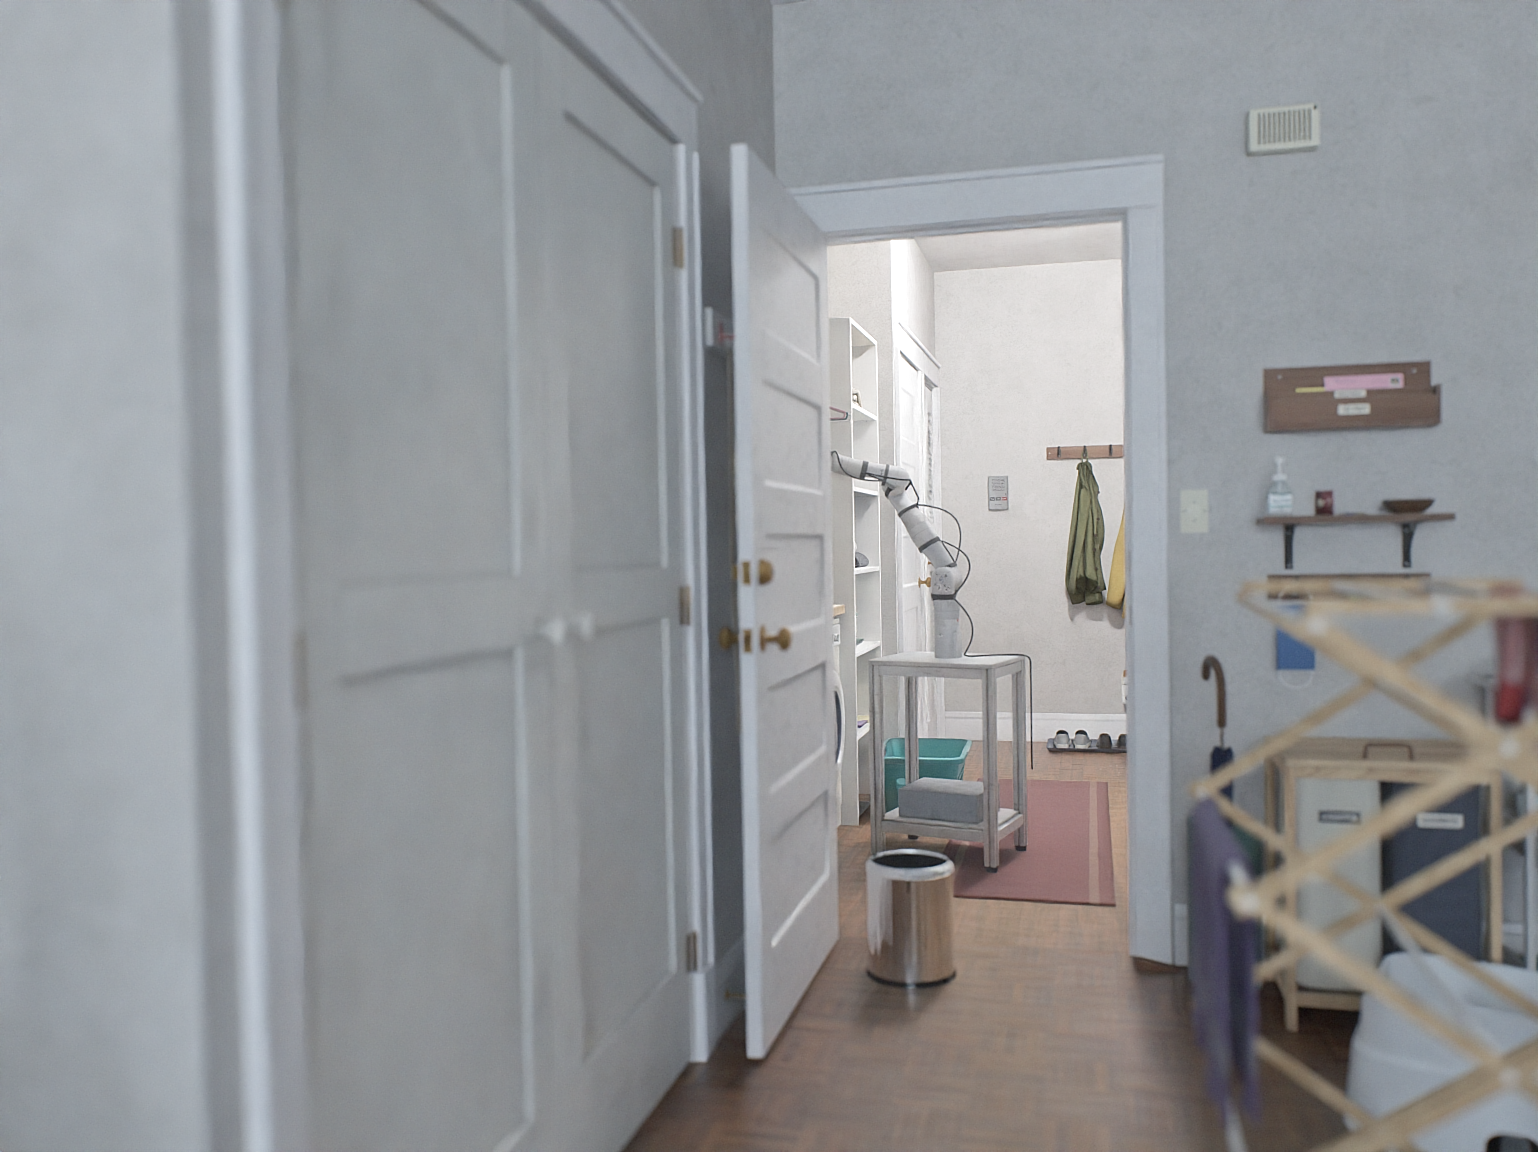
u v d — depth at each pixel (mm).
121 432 1246
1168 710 3309
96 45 1240
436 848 1714
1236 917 1696
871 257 5599
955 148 3432
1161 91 3291
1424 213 3140
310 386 1430
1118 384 6887
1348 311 3191
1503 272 3099
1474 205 3111
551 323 2074
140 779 1251
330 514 1465
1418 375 3147
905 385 5971
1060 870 4278
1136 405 3314
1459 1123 2250
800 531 3157
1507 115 3087
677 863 2670
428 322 1708
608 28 2275
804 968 3147
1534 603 1369
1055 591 7005
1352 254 3185
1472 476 3129
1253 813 3283
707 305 2912
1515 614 1492
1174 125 3286
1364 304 3181
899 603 5655
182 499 1230
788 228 3067
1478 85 3101
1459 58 3110
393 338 1622
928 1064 2724
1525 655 1520
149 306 1233
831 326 4995
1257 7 3226
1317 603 1426
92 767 1266
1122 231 3362
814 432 3381
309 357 1429
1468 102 3108
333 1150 1457
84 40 1244
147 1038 1258
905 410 6036
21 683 1286
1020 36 3380
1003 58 3393
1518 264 3090
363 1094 1537
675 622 2675
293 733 1360
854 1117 2479
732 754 3072
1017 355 7022
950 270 7087
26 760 1287
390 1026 1597
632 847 2441
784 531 2992
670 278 2668
